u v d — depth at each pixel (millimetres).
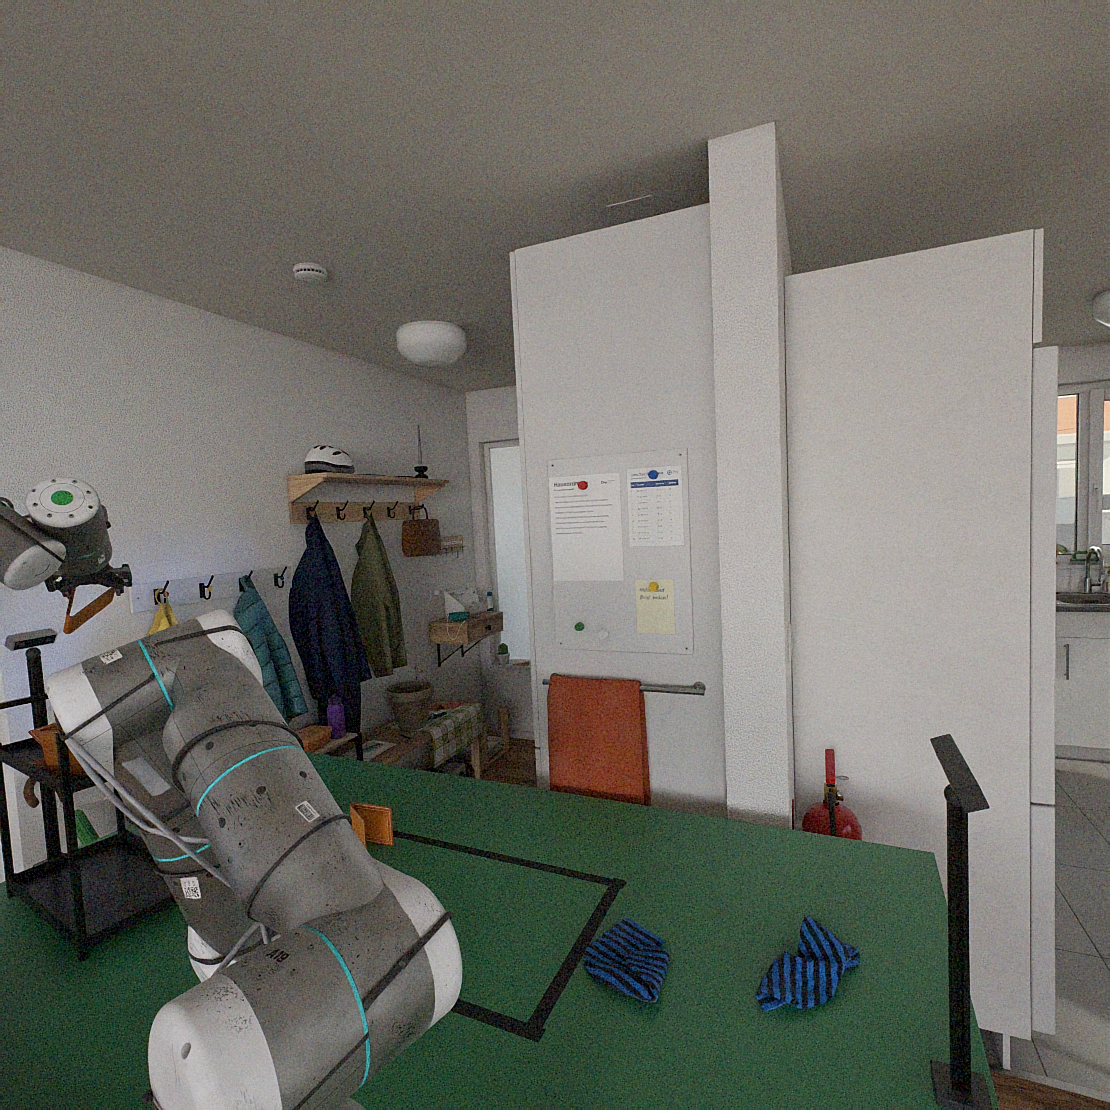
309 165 1537
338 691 2878
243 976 437
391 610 3287
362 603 3275
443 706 3673
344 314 2621
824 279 1706
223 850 542
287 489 2867
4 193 1607
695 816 1553
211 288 2279
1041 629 1583
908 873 1279
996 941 1679
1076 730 3548
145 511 2267
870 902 1192
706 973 1030
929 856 1336
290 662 2644
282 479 2842
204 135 1405
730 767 1619
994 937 1680
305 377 2980
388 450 3542
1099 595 3817
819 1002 948
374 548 3267
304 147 1464
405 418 3692
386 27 1125
